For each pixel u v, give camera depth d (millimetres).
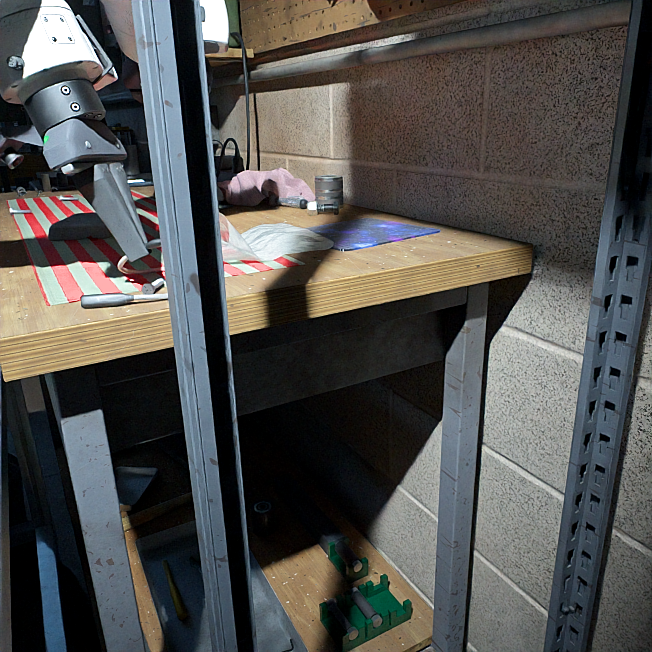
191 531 1247
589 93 638
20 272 660
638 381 655
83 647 1248
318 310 600
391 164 976
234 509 415
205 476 368
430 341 795
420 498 1092
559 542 665
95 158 522
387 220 916
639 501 681
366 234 801
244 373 665
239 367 660
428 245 737
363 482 1282
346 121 1066
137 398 610
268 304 569
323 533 1185
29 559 1503
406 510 1146
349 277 608
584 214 672
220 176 1417
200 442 359
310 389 718
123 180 557
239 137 1521
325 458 1435
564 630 714
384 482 1200
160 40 284
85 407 545
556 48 663
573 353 727
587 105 643
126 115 2608
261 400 687
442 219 888
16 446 1331
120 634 636
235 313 555
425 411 1027
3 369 467
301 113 1208
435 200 894
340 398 1302
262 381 680
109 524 591
